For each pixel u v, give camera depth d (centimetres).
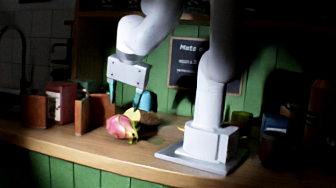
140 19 70.9
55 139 83.4
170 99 129.1
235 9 62.4
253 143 95.7
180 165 73.6
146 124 100.0
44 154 84.0
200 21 101.6
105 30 134.2
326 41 106.2
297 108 113.4
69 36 141.1
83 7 114.4
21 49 152.2
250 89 118.2
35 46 148.7
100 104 101.7
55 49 144.7
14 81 156.8
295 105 113.4
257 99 117.9
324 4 93.0
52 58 146.0
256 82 117.1
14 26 132.0
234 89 119.3
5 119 97.0
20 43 151.9
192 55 122.7
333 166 68.8
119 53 73.9
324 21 93.0
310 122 86.2
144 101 121.5
